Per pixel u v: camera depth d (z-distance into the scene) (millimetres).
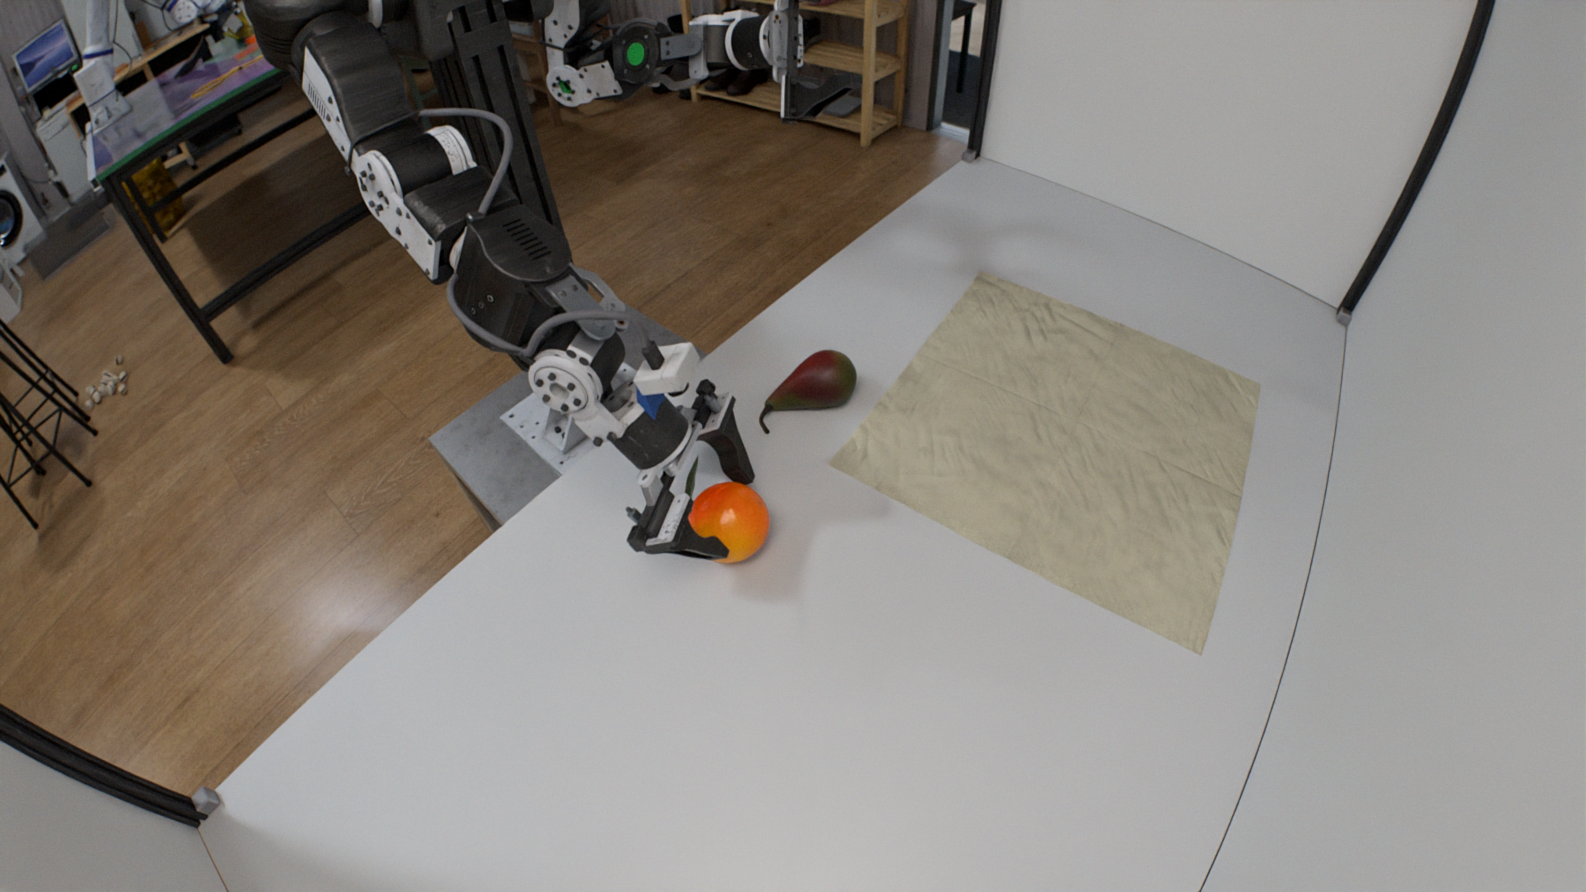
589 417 465
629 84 736
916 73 2556
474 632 559
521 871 427
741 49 610
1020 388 724
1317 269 805
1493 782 169
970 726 491
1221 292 837
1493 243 367
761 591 579
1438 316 460
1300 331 781
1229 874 363
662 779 475
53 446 1470
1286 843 320
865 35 2249
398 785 467
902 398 721
